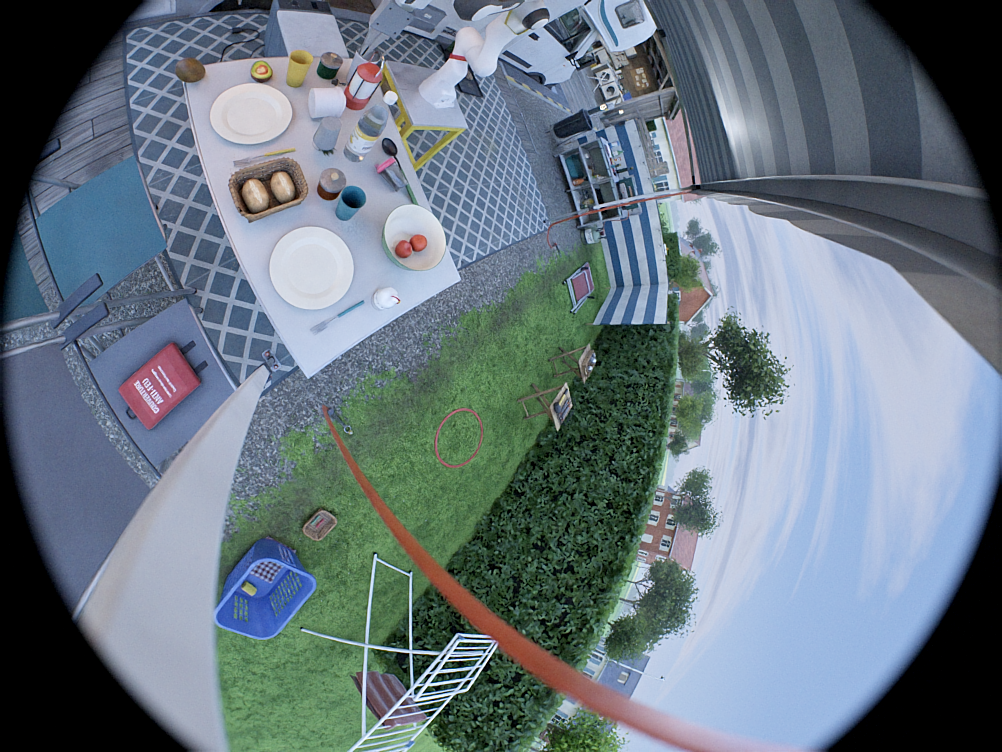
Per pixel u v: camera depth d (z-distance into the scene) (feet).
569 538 5.574
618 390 9.854
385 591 4.303
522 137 8.069
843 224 0.366
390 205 2.403
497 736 1.651
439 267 3.021
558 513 6.408
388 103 1.365
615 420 8.747
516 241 7.948
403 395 5.098
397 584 4.613
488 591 5.108
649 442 7.247
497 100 6.764
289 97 1.222
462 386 6.416
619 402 9.430
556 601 4.360
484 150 6.505
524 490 7.567
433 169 5.206
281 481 3.053
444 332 5.910
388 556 4.547
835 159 0.438
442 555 5.775
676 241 28.615
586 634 3.353
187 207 1.628
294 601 2.264
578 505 6.373
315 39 1.515
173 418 1.236
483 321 6.931
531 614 4.212
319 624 2.875
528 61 7.167
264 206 1.326
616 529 5.372
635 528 5.238
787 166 0.939
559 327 10.461
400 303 2.639
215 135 0.844
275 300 1.626
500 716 2.146
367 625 2.767
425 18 3.109
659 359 10.440
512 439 8.179
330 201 1.881
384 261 2.441
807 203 0.720
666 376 9.638
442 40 4.468
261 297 1.525
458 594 0.234
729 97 1.364
